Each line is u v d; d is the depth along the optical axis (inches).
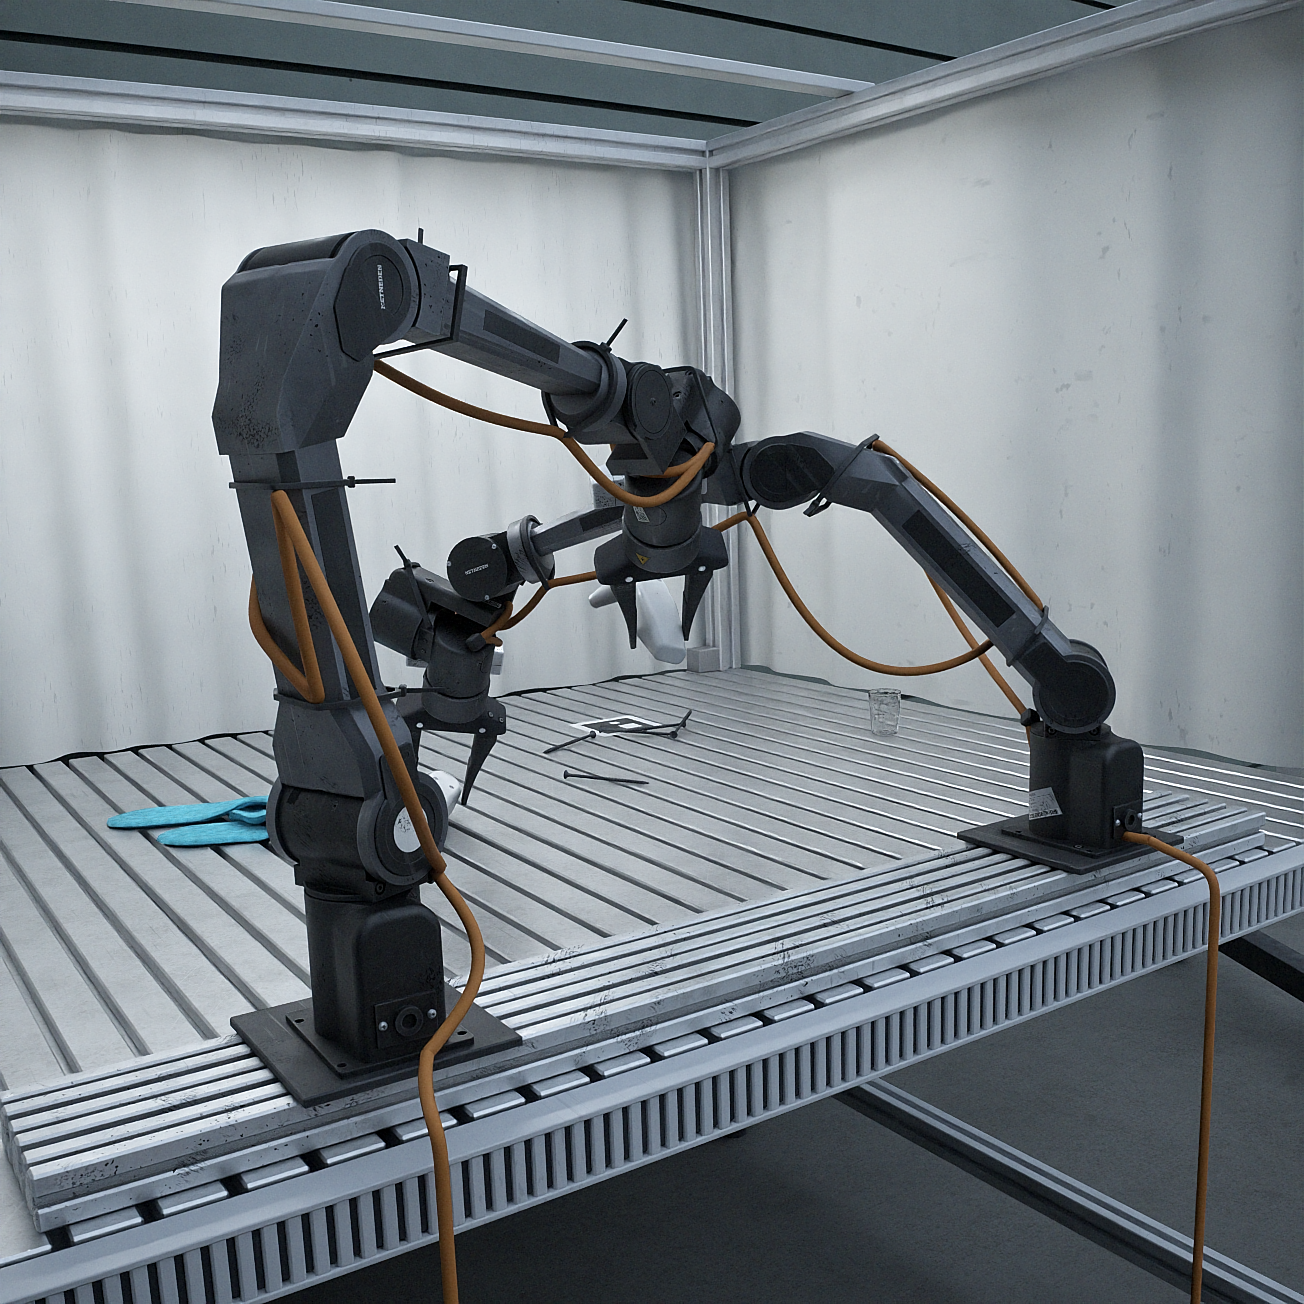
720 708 73.36
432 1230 27.81
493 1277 75.05
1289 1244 74.84
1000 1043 102.09
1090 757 41.35
